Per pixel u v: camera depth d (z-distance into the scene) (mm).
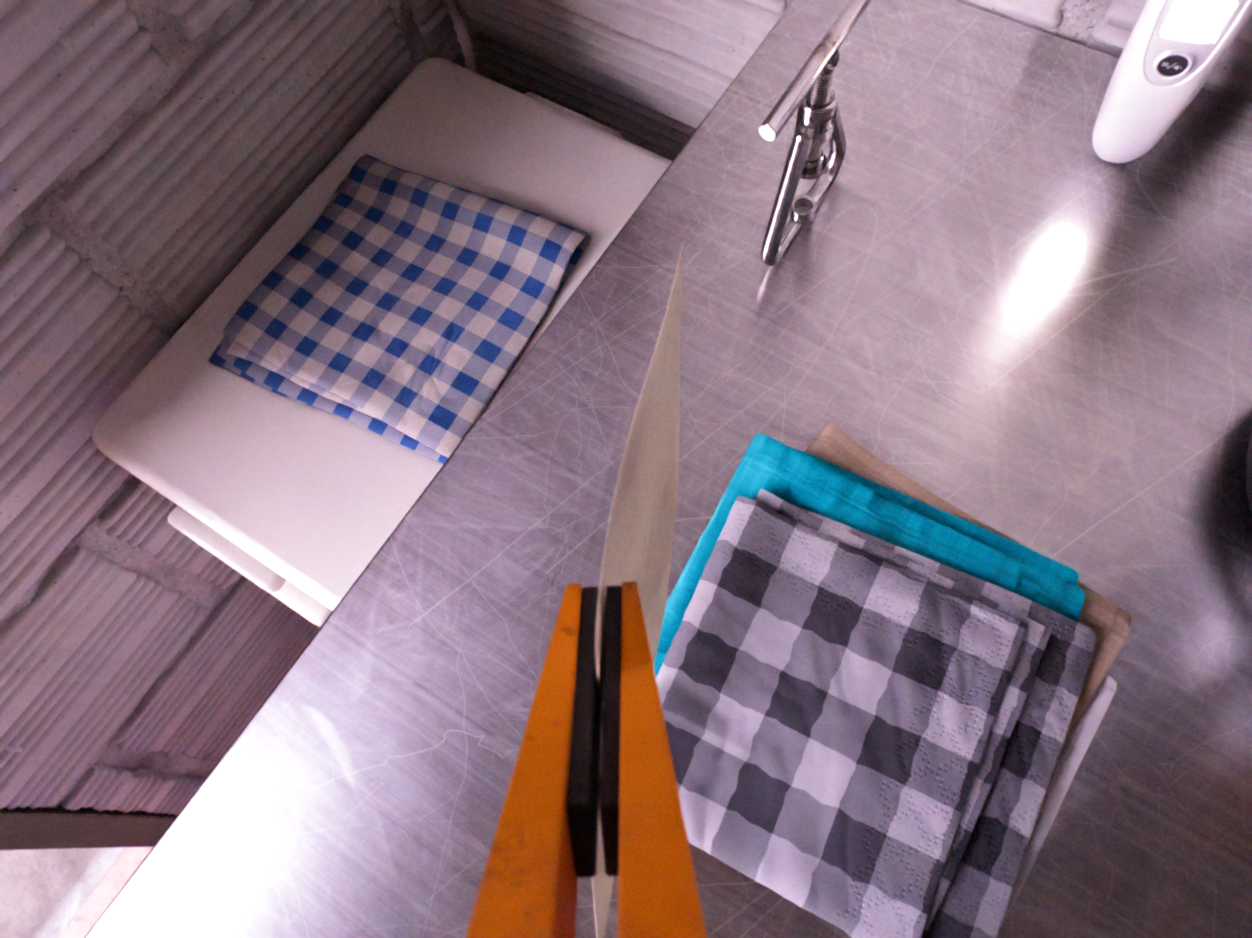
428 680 391
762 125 349
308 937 357
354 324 640
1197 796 347
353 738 384
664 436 156
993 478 402
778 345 437
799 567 377
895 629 364
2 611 690
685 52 670
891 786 342
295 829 372
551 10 716
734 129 489
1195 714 358
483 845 364
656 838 74
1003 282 439
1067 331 426
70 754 838
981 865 336
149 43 570
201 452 619
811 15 515
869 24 509
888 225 457
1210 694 361
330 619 405
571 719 87
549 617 396
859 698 355
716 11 622
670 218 471
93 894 1187
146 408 636
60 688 785
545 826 75
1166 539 385
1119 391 413
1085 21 486
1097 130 443
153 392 641
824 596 372
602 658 100
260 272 672
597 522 411
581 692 91
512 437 431
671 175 481
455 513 419
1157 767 352
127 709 877
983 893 334
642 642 96
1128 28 472
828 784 345
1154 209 447
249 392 634
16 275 572
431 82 729
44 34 515
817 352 434
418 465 601
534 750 83
